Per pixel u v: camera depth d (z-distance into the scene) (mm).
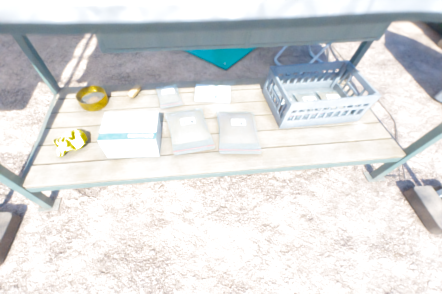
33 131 1269
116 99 1117
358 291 847
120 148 860
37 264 880
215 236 954
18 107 1375
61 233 949
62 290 831
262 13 371
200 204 1036
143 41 614
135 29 408
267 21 421
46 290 830
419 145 899
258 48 1822
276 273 876
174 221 987
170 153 931
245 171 916
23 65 1617
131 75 1584
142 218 993
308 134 1007
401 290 853
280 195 1070
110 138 819
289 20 424
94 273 865
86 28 399
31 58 995
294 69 1063
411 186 1111
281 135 1000
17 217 956
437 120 1375
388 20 448
